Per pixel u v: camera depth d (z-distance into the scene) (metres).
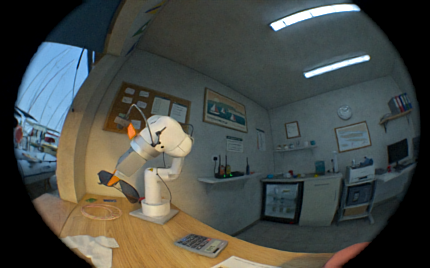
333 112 1.488
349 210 0.609
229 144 1.440
